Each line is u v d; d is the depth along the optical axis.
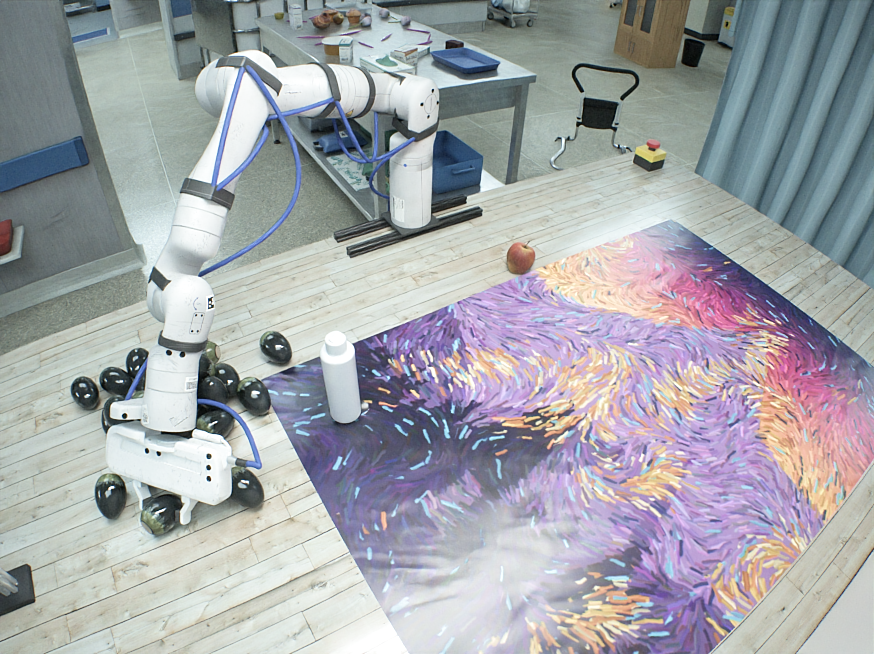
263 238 0.774
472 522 0.730
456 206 1.328
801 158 1.728
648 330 1.028
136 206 3.017
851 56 1.469
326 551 0.690
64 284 2.421
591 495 0.765
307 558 0.681
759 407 0.890
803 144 1.697
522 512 0.743
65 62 1.842
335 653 0.591
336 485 0.764
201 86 0.688
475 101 2.268
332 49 2.365
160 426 0.652
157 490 0.736
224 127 0.645
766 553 0.687
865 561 0.664
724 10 6.805
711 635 0.605
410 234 1.216
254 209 2.994
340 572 0.670
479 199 1.361
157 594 0.623
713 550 0.696
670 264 1.192
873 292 1.165
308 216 2.949
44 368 0.892
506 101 2.352
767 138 1.812
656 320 1.050
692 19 6.901
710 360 0.973
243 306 1.038
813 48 1.549
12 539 0.645
